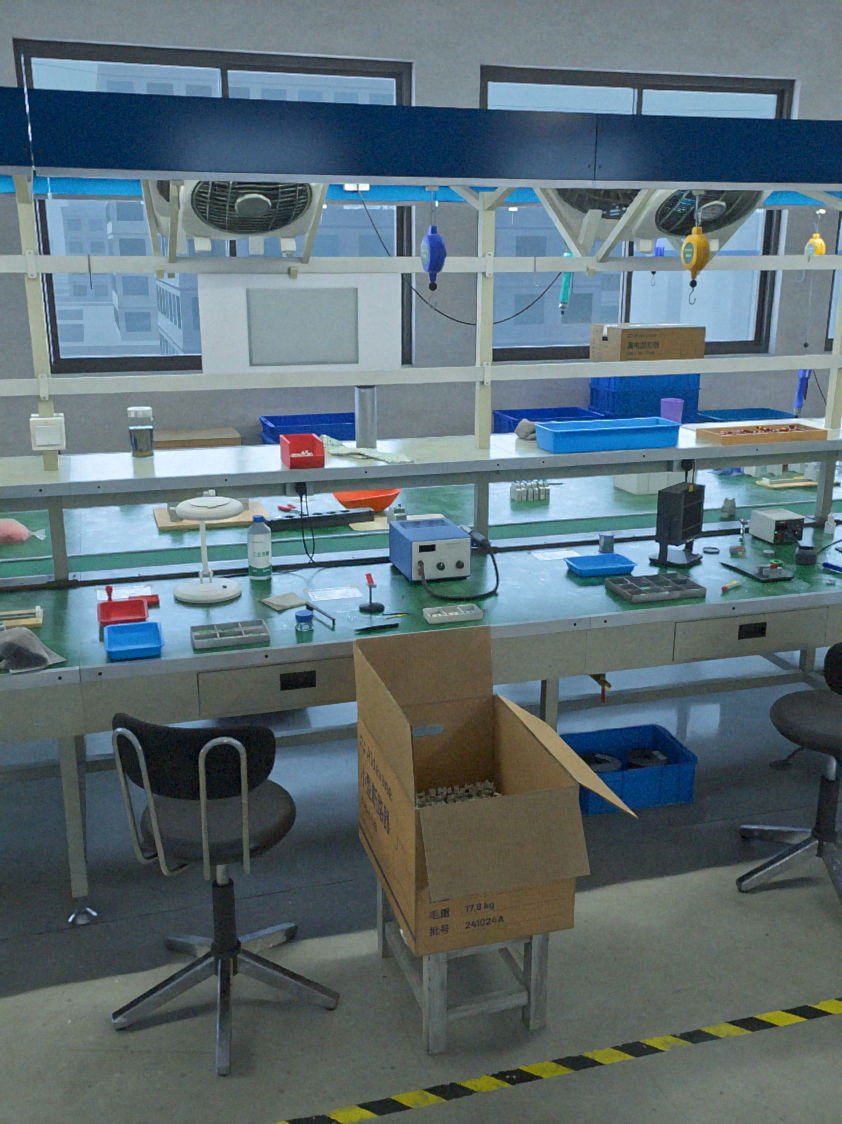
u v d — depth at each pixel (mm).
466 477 3487
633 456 3428
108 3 5811
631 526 3882
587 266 3401
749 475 4756
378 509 4057
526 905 2297
